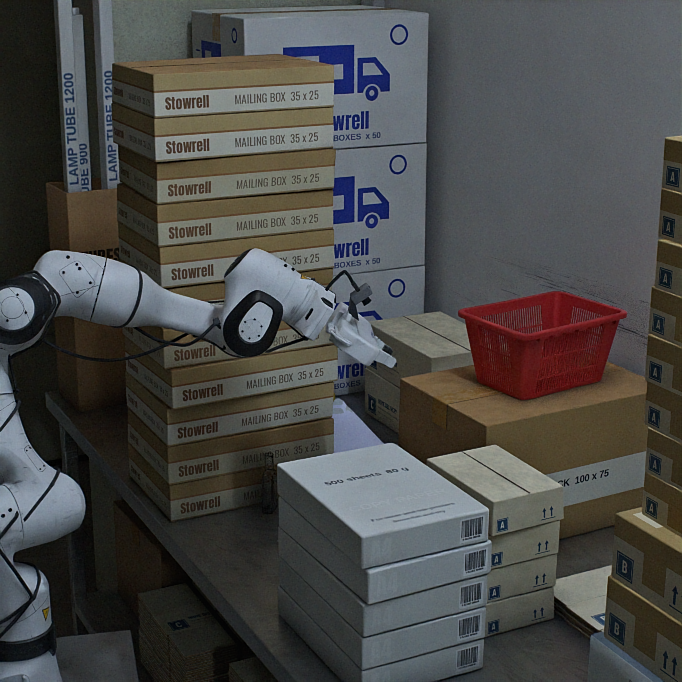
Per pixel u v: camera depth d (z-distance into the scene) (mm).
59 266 2182
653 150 2507
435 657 2009
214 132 2388
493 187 3016
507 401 2452
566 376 2575
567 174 2760
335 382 3233
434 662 2011
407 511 1969
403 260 3226
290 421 2624
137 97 2403
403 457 2168
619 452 2505
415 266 3248
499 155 2977
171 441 2518
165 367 2468
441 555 1958
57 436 4739
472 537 1979
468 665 2043
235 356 2373
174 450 2523
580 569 2378
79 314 2207
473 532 1978
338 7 3257
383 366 3028
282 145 2455
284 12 3067
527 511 2115
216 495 2591
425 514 1960
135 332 2598
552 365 2457
